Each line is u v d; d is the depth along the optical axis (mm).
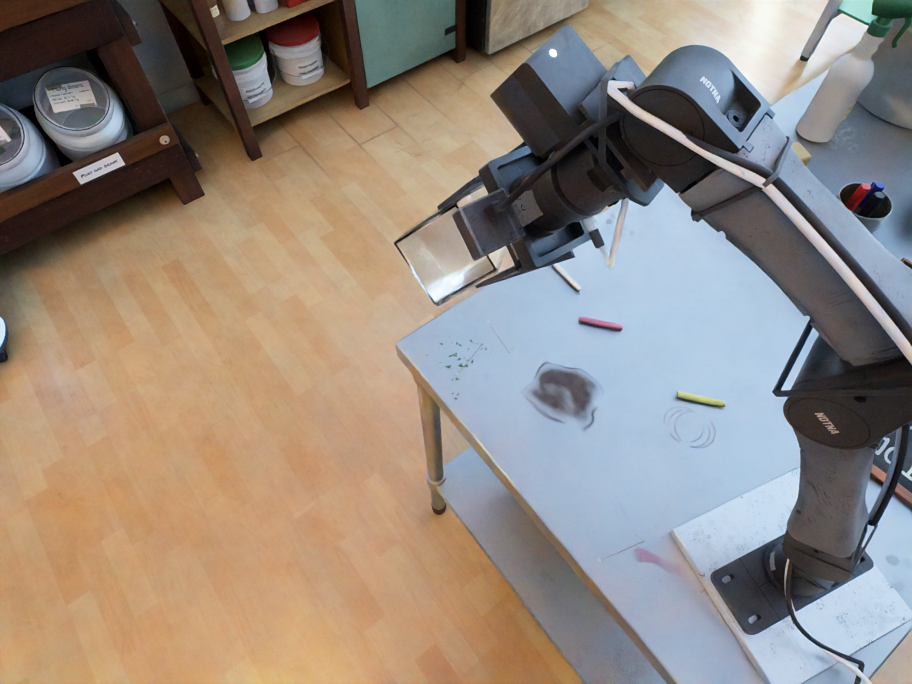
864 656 693
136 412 1850
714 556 737
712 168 386
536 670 1478
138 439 1804
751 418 848
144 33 2317
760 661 678
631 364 895
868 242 384
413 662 1489
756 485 798
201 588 1584
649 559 750
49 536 1658
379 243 2193
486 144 2463
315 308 2046
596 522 775
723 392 869
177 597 1573
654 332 924
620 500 789
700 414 852
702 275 980
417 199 2306
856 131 1155
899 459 540
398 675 1475
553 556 1348
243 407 1855
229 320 2024
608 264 496
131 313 2042
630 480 803
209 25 1953
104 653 1507
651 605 723
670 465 813
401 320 2017
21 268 2148
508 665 1484
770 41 2806
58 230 2240
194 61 2440
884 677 1465
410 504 1694
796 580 672
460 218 463
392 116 2559
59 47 1673
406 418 1831
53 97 1824
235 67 2218
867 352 396
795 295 404
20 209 1897
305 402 1862
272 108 2393
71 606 1565
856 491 515
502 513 1399
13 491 1725
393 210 2278
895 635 704
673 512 780
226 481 1734
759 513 763
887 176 1092
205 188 2347
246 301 2064
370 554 1624
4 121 1909
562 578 1324
